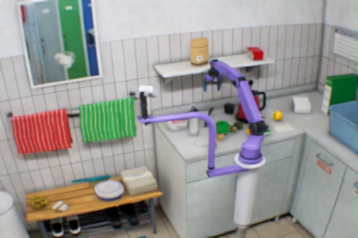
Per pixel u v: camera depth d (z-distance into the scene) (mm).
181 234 2570
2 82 2127
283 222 2730
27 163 2437
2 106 2195
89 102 2394
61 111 2244
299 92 2956
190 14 2348
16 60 2099
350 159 1992
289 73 2845
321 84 2952
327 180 2202
